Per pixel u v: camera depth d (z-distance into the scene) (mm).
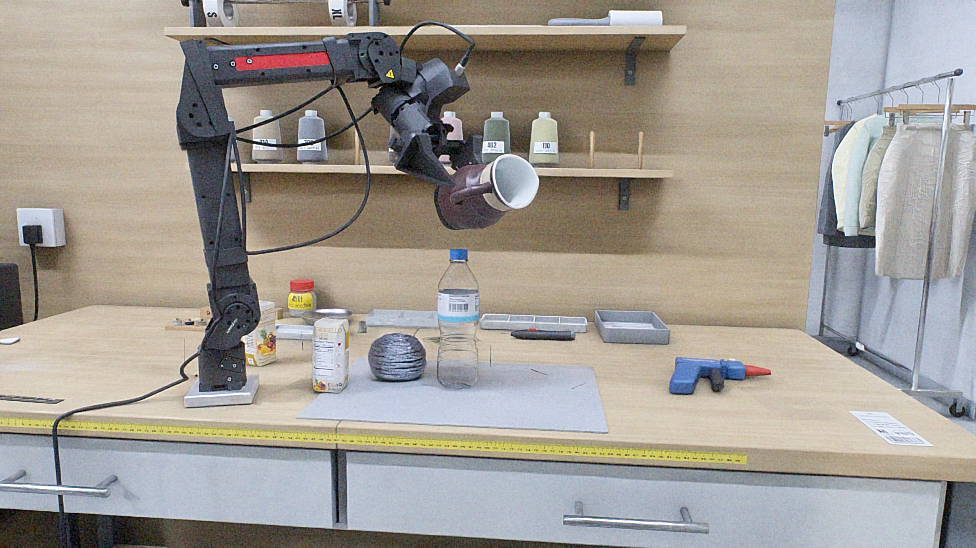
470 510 801
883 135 3101
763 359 1119
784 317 1367
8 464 847
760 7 1280
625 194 1353
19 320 1384
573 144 1351
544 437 772
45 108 1438
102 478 838
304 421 805
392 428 788
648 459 765
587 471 780
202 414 823
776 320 1370
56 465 823
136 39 1397
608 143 1345
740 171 1330
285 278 1449
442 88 858
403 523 811
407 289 1429
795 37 1283
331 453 809
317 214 1421
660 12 1245
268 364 1043
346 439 794
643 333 1205
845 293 4132
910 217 3018
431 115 903
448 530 807
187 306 1479
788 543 772
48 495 849
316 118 1318
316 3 1353
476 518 801
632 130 1337
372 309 1443
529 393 916
